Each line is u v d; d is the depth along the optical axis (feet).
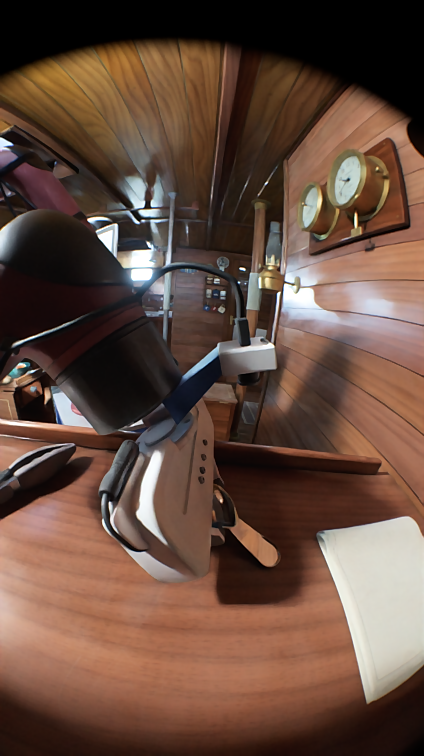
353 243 1.149
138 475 0.455
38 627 0.416
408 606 0.375
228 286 9.144
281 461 1.042
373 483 0.966
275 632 0.442
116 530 0.349
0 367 0.401
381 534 0.645
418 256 0.561
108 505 0.363
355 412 1.477
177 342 11.205
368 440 1.308
